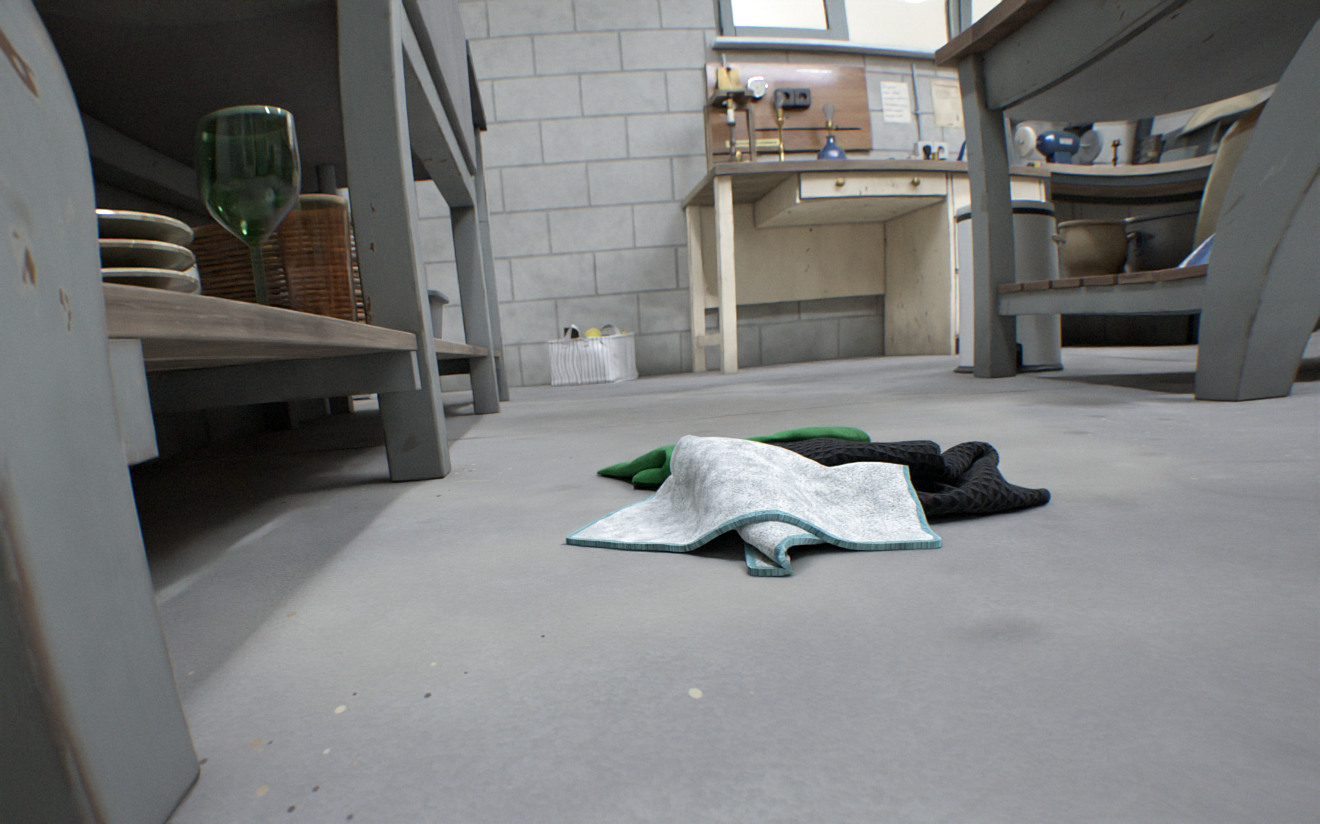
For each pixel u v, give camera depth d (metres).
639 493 0.602
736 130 3.214
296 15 0.718
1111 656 0.240
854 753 0.204
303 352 0.517
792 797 0.186
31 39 0.161
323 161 1.337
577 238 3.285
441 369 1.746
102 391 0.180
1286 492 0.430
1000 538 0.394
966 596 0.314
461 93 1.296
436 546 0.478
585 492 0.626
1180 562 0.322
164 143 1.054
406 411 0.748
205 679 0.290
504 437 1.146
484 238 2.113
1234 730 0.186
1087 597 0.297
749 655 0.273
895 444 0.492
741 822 0.178
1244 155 0.901
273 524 0.596
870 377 1.880
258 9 0.700
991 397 1.148
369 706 0.257
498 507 0.591
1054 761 0.186
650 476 0.605
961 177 2.758
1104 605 0.286
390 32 0.665
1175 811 0.157
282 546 0.515
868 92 3.235
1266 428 0.679
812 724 0.221
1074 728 0.200
